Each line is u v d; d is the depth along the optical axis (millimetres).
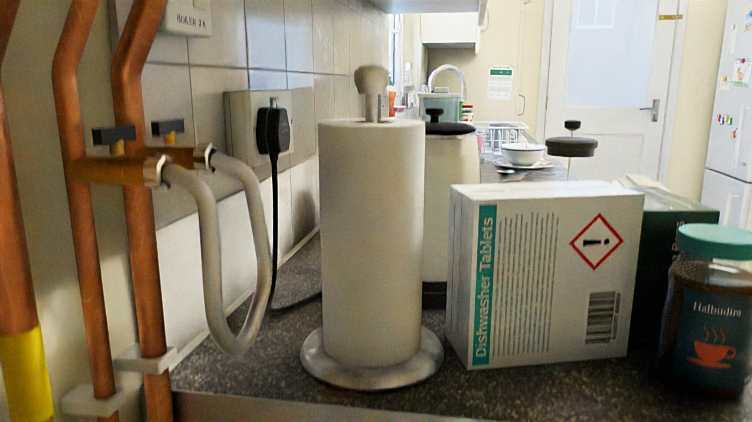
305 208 963
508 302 519
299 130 912
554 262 517
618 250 526
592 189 536
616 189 536
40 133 376
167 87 513
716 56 3526
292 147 773
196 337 586
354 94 1327
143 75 475
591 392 491
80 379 425
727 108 3183
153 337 454
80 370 425
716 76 3553
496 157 2088
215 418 493
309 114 965
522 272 514
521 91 3775
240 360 548
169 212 524
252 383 506
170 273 530
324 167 490
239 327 622
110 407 398
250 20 696
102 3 434
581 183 569
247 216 710
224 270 649
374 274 489
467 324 522
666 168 3719
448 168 653
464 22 2910
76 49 343
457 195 535
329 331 525
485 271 507
